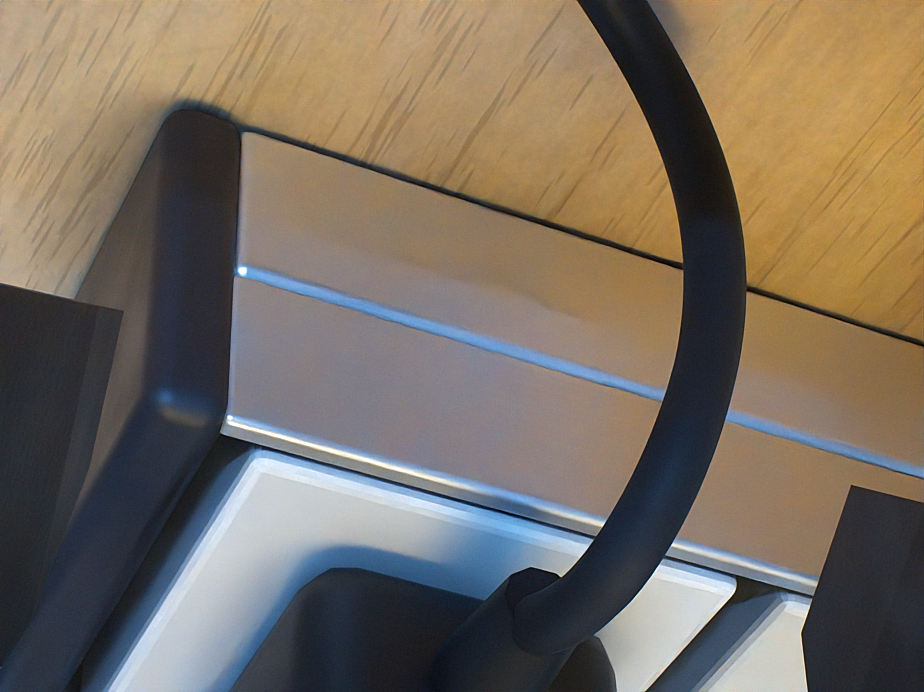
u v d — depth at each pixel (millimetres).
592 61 246
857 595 127
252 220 240
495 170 257
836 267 270
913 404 270
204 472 239
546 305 252
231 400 222
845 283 272
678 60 232
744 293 217
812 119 253
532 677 218
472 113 251
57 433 114
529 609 211
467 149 254
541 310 251
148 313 227
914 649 116
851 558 130
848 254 269
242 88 247
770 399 259
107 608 240
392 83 247
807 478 253
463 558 235
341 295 239
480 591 240
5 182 256
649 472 201
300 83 247
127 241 246
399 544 233
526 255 257
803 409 260
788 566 242
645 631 246
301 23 241
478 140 254
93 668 260
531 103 250
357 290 240
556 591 205
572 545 235
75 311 111
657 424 205
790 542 244
